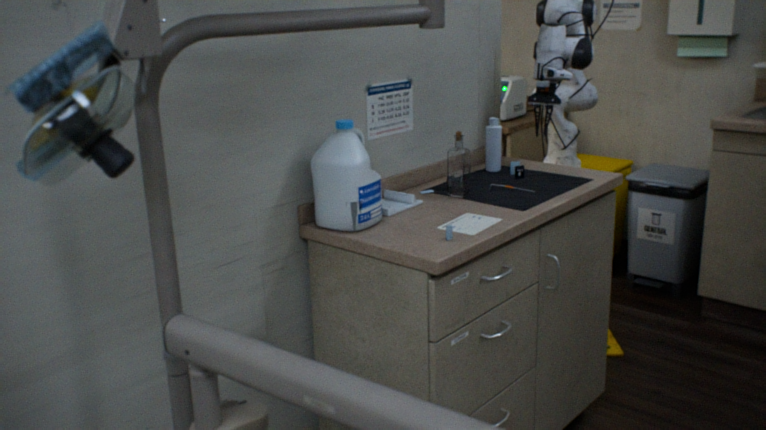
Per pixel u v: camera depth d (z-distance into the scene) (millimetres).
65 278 1486
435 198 2131
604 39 3838
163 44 1322
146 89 1248
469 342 1844
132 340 1625
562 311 2211
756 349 3034
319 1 1867
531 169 2420
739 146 3021
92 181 1494
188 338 1280
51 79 1021
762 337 3131
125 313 1601
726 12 3323
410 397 1049
